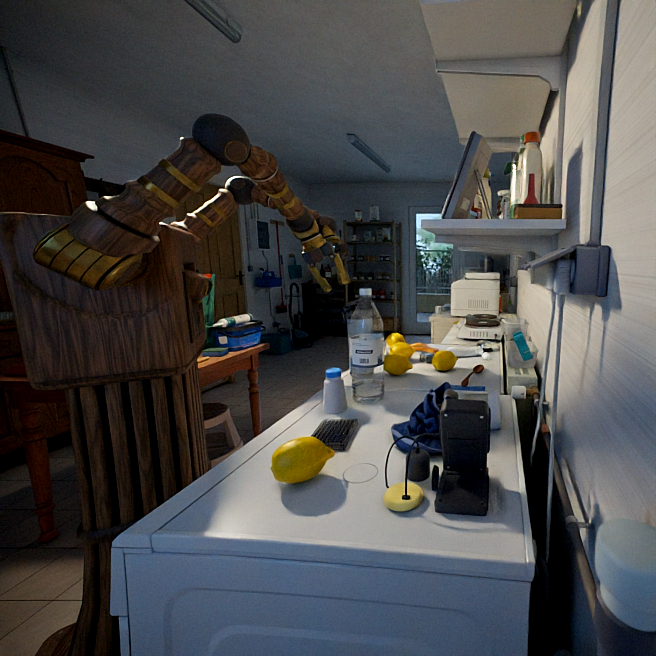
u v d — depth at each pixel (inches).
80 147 107.42
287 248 207.96
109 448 33.04
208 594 20.37
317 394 40.47
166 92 109.35
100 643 34.26
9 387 56.48
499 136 51.43
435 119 123.61
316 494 23.16
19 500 74.21
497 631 18.80
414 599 18.98
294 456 23.15
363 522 20.73
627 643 9.10
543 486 30.86
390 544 19.15
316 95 107.06
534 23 27.21
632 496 14.26
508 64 31.83
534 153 33.57
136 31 82.04
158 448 34.26
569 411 26.65
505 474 25.68
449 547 19.00
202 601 20.48
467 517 21.26
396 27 75.62
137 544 20.06
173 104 117.31
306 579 19.44
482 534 19.94
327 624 19.96
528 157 33.65
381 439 30.50
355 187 226.63
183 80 101.55
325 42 81.39
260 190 46.79
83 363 29.49
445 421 22.02
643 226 13.97
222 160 27.85
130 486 33.47
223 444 75.56
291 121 127.44
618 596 8.99
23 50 94.17
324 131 136.69
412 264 231.10
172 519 21.15
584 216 23.71
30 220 27.45
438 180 217.59
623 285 16.04
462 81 35.84
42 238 24.39
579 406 23.60
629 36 16.27
